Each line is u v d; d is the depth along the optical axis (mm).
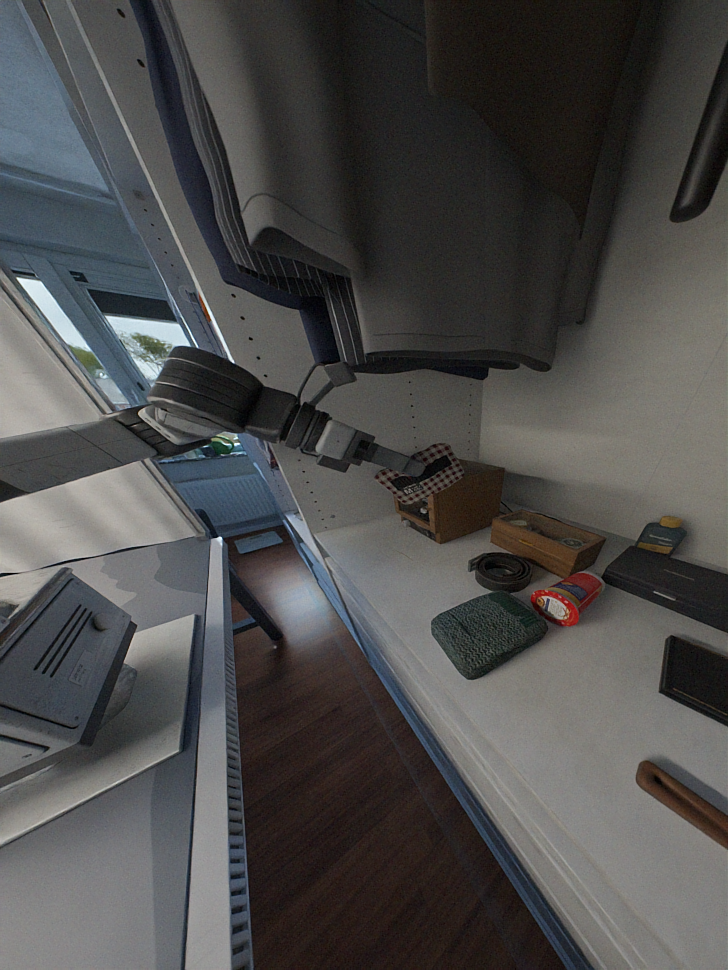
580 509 664
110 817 281
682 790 200
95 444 361
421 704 483
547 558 473
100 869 249
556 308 424
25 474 313
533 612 348
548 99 232
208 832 271
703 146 176
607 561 514
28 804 285
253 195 194
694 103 320
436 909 580
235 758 351
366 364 380
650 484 525
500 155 268
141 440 407
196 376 222
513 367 543
